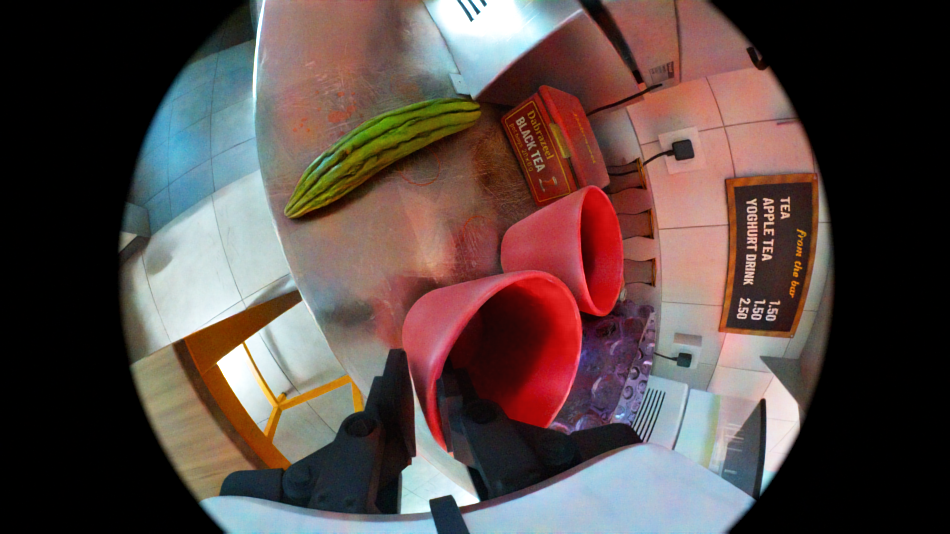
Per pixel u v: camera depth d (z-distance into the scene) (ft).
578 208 0.403
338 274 0.406
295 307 2.341
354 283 0.428
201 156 1.106
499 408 0.167
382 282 0.467
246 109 1.438
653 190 1.114
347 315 0.418
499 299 0.503
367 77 0.389
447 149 0.556
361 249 0.436
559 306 0.398
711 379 1.037
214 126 1.124
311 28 0.236
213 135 1.162
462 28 0.428
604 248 0.623
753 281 0.633
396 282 0.487
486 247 0.645
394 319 0.484
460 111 0.454
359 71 0.371
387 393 0.174
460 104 0.444
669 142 0.779
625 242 1.425
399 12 0.385
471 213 0.610
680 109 0.679
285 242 0.332
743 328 0.736
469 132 0.598
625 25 0.227
